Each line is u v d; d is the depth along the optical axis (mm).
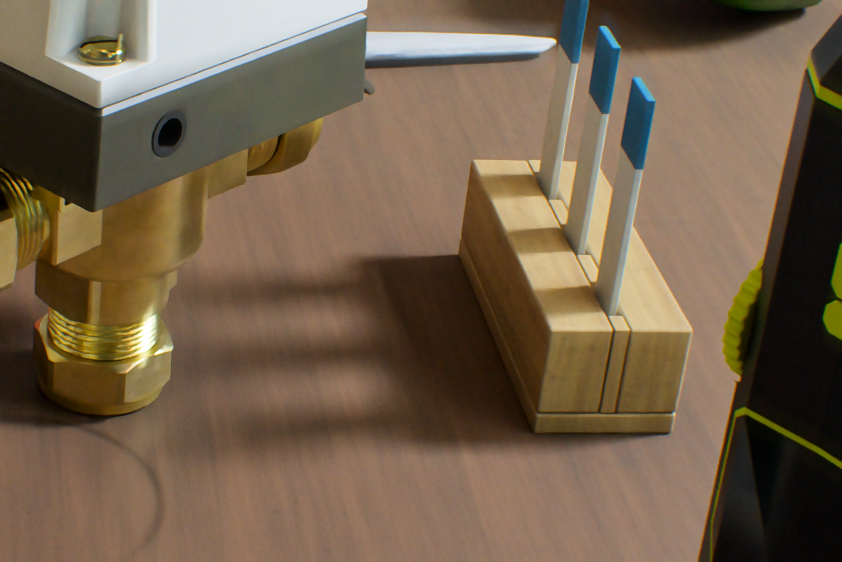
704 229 636
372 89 500
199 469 506
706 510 509
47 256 481
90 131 432
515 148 673
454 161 661
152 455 509
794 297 341
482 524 496
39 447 508
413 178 649
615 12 780
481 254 582
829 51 330
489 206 574
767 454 354
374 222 622
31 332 552
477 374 554
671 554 493
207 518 489
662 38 762
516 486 511
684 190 658
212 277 585
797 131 339
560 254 551
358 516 495
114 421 520
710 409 549
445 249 611
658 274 546
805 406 345
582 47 749
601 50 535
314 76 480
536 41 734
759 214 648
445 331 571
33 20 435
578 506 506
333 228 616
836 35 331
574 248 556
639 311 528
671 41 761
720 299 600
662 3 792
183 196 493
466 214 599
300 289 584
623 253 520
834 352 337
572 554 489
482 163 593
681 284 605
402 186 643
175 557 475
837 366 337
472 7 772
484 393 546
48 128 440
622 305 530
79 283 504
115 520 485
